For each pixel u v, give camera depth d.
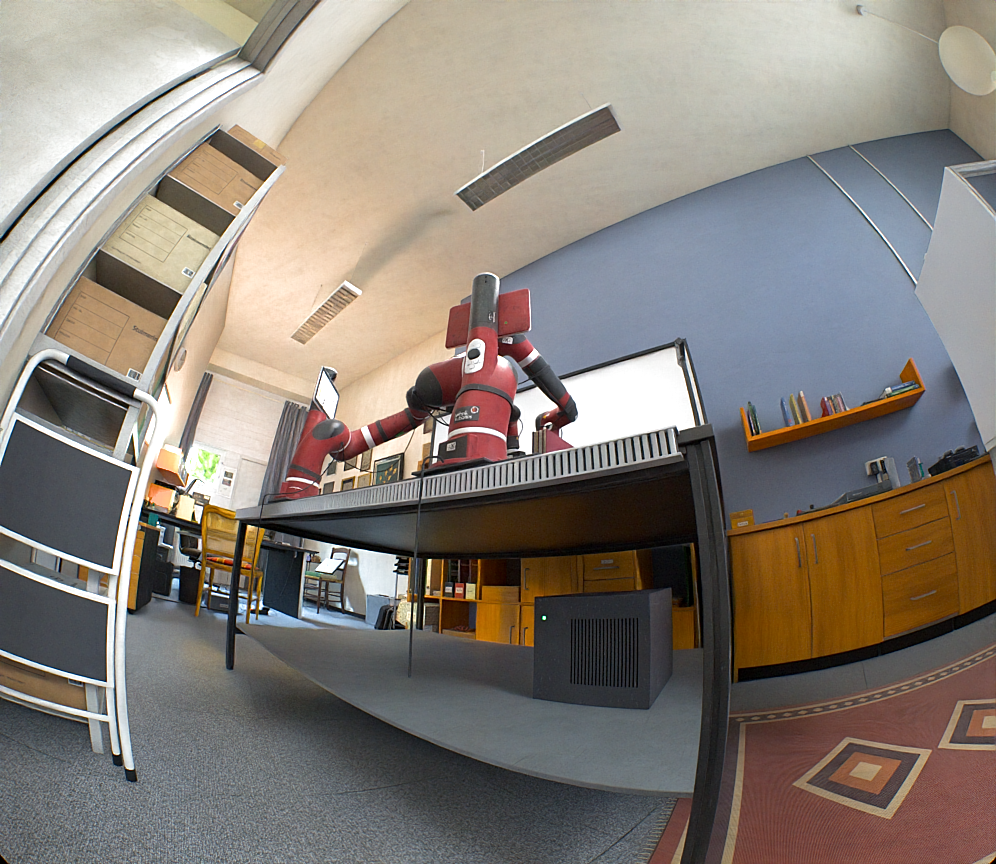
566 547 1.744
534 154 1.984
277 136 1.944
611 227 3.254
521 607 2.096
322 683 0.779
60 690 0.232
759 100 1.728
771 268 2.092
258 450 5.442
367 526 1.291
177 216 0.704
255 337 4.918
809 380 1.743
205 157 0.771
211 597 2.361
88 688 0.286
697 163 2.468
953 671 0.339
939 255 0.672
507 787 0.622
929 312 0.892
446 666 1.190
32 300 0.277
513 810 0.515
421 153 2.604
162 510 3.165
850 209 1.695
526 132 2.427
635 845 0.342
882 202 1.488
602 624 0.824
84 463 0.420
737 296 2.224
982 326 0.520
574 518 0.992
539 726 0.628
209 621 1.864
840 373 1.610
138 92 0.344
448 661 1.279
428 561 2.708
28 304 0.267
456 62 1.849
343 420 5.924
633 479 0.511
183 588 2.221
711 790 0.258
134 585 1.322
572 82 1.977
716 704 0.323
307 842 0.300
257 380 5.493
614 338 2.797
